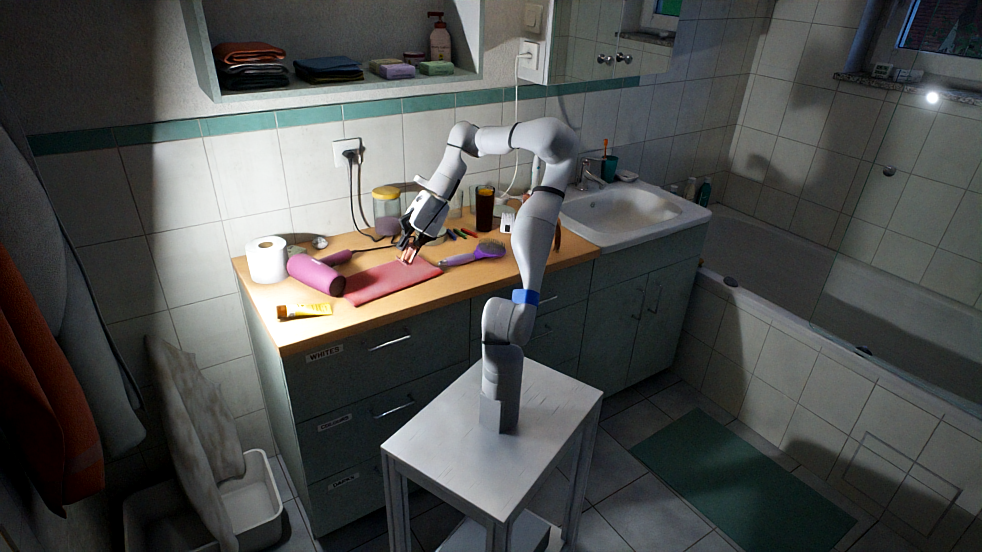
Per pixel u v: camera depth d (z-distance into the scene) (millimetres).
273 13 1491
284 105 1611
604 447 2267
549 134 1205
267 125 1602
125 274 1571
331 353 1474
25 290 978
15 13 1217
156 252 1590
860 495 2053
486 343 1191
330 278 1499
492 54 1912
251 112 1571
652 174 2673
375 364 1577
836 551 1905
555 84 1913
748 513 2016
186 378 1799
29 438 1037
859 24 2303
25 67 1265
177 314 1703
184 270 1656
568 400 1410
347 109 1710
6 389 987
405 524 1399
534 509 2001
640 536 1925
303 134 1671
